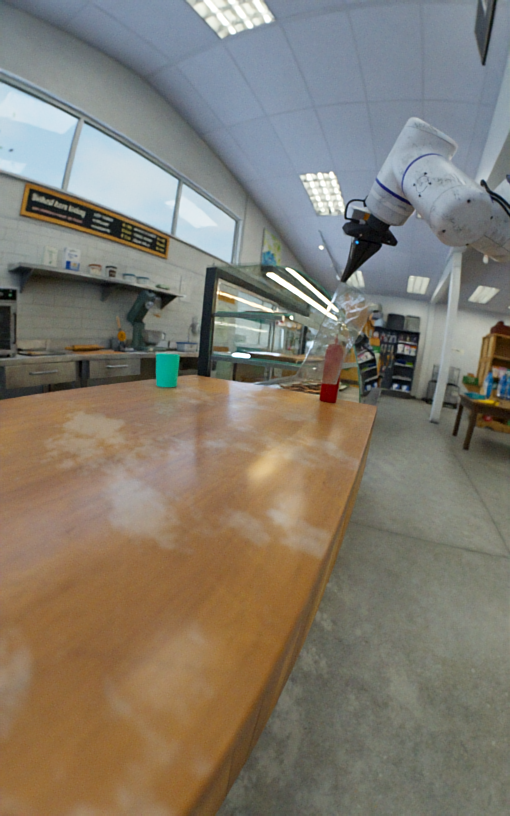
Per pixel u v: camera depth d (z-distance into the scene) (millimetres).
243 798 376
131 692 91
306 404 797
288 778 435
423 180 316
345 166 3197
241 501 276
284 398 853
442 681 696
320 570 194
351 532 1663
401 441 3706
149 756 65
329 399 859
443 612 1022
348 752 502
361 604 1107
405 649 859
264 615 148
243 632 135
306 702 674
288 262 6476
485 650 785
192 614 143
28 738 55
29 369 1479
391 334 8171
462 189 270
